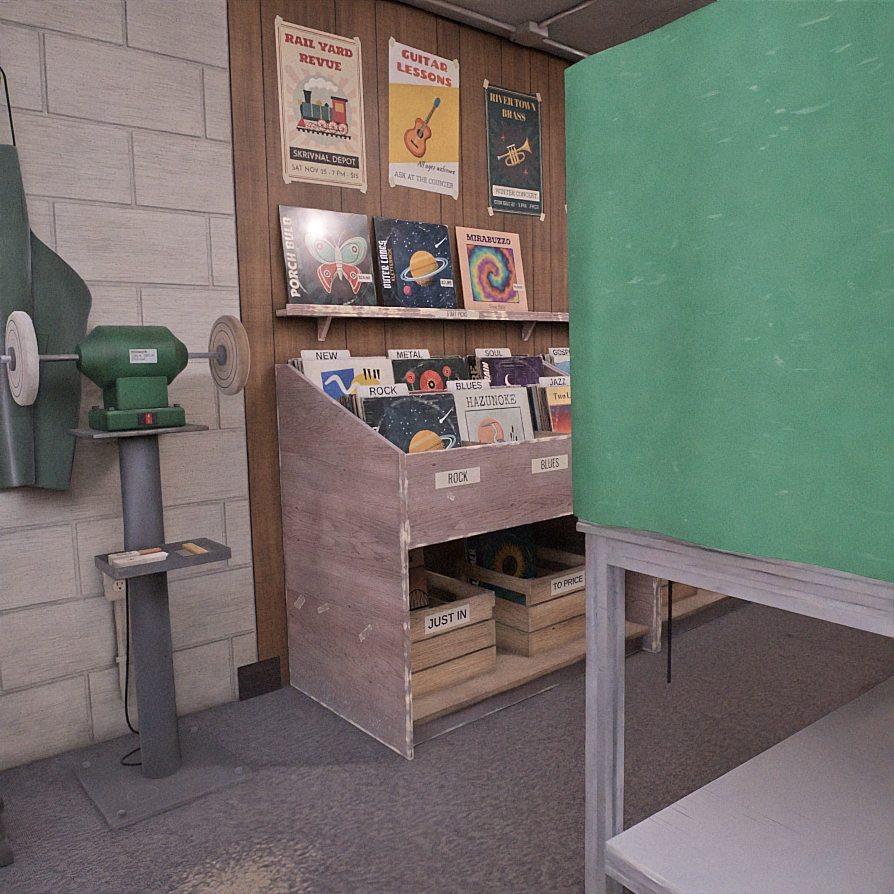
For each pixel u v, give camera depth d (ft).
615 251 3.466
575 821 5.406
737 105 2.918
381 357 7.941
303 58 7.504
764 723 6.772
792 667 7.974
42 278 5.908
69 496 6.408
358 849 5.147
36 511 6.251
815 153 2.728
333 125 7.770
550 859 4.995
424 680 6.833
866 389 2.638
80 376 6.125
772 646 8.570
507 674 7.301
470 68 8.869
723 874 3.664
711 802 4.273
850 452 2.706
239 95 7.116
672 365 3.279
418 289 8.438
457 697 6.823
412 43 8.325
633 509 3.538
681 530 3.302
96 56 6.300
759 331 2.934
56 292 5.965
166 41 6.658
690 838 3.954
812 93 2.716
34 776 6.140
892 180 2.505
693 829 4.030
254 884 4.808
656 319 3.342
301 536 7.405
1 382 5.845
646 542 3.541
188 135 6.846
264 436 7.517
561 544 9.410
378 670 6.551
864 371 2.639
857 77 2.574
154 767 5.998
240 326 6.094
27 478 5.769
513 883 4.770
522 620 7.725
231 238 7.169
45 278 5.915
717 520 3.125
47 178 6.133
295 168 7.532
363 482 6.481
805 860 3.743
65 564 6.419
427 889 4.733
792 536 2.913
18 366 5.185
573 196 3.655
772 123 2.833
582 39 9.276
